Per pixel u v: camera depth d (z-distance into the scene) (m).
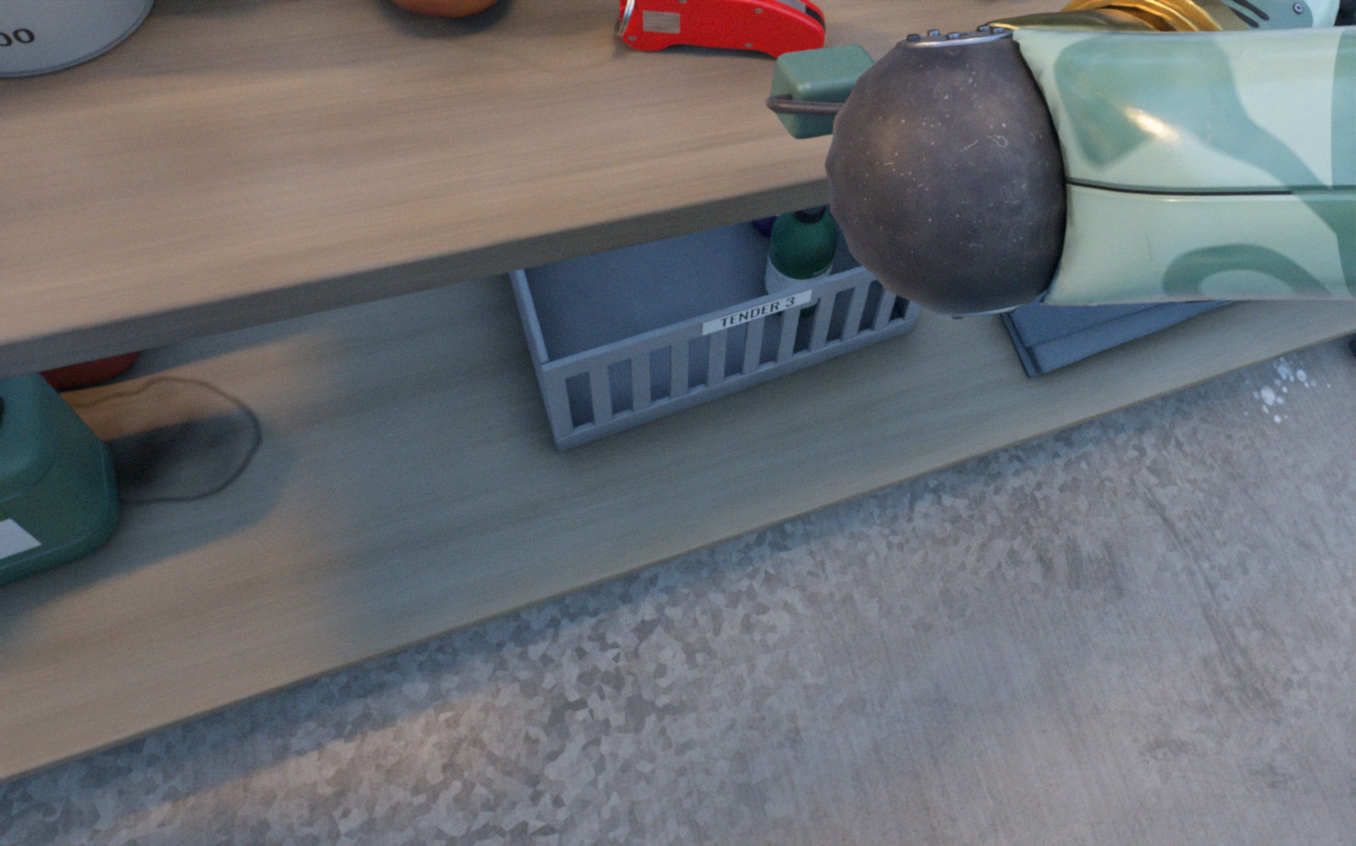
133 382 1.137
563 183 0.626
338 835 1.094
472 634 1.222
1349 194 0.180
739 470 1.243
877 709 1.283
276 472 1.123
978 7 0.790
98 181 0.560
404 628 1.074
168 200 0.563
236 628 1.039
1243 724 1.379
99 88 0.588
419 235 0.587
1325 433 1.653
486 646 1.219
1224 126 0.188
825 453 1.280
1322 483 1.603
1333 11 0.336
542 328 1.271
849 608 1.339
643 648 1.257
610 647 1.249
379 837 1.101
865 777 1.240
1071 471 1.514
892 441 1.309
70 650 0.998
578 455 1.208
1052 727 1.320
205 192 0.570
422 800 1.127
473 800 1.138
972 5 0.789
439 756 1.151
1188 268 0.195
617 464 1.213
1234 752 1.357
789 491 1.244
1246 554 1.510
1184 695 1.381
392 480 1.146
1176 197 0.190
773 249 1.268
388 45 0.648
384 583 1.091
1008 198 0.205
